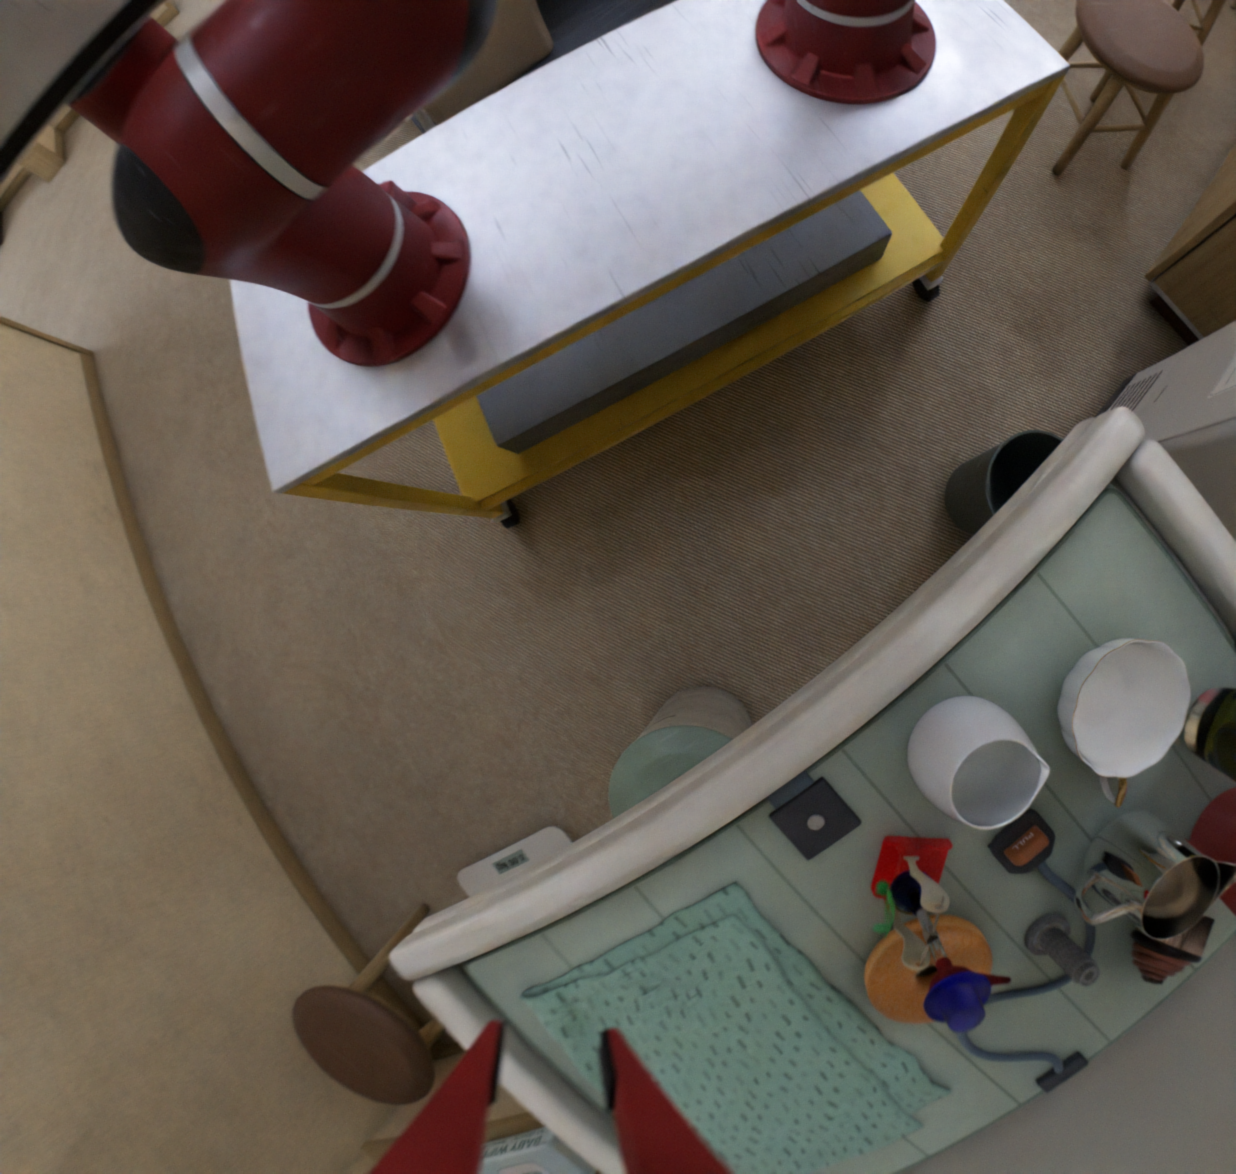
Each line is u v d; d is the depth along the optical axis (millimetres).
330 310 579
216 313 1667
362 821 1142
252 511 1439
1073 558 366
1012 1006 255
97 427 1591
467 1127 69
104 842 756
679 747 787
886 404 1205
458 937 339
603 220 630
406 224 592
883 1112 234
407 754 1178
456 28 327
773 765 346
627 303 612
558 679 1174
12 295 2044
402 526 1343
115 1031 443
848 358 1251
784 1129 246
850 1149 224
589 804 1078
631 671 1151
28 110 270
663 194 625
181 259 343
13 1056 277
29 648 924
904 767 350
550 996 324
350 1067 615
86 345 1793
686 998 314
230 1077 515
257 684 1294
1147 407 829
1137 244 1169
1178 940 204
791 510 1185
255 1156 393
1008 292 1213
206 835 982
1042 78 576
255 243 373
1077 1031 226
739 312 997
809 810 350
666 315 1021
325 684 1263
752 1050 287
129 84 303
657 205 622
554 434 1100
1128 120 1257
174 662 1294
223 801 1099
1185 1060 163
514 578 1257
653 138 649
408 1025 673
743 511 1205
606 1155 244
